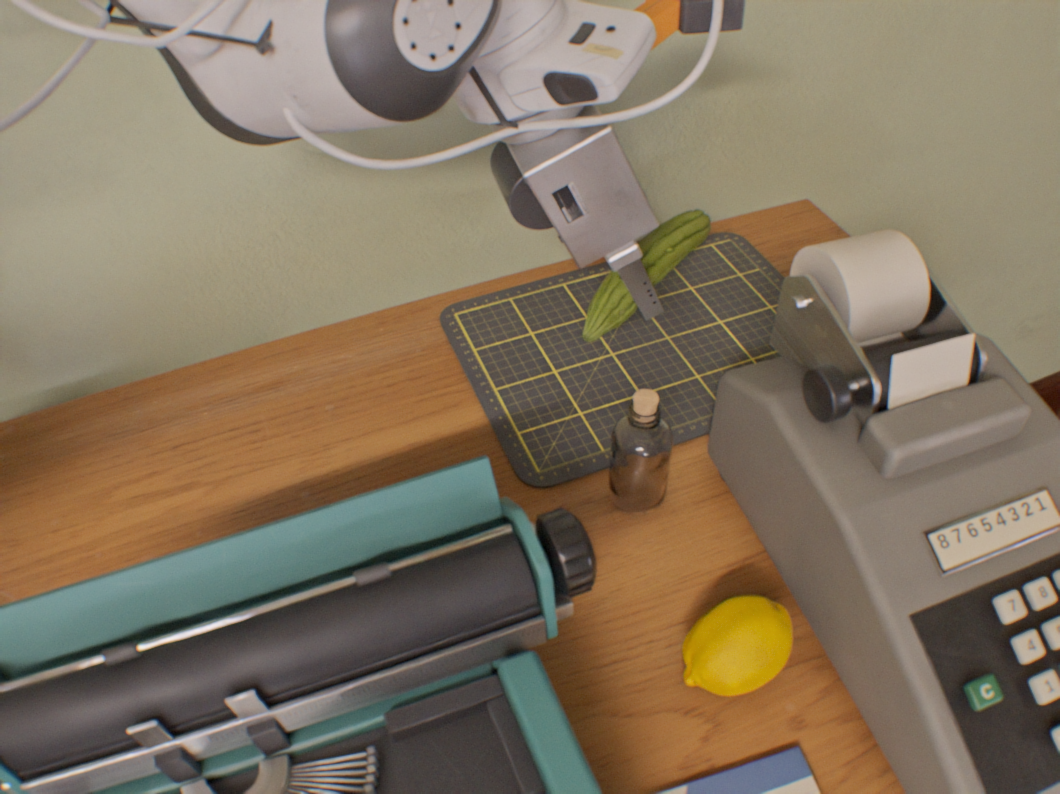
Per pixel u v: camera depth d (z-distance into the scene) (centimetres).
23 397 68.0
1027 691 38.4
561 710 37.5
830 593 45.1
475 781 38.0
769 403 47.4
